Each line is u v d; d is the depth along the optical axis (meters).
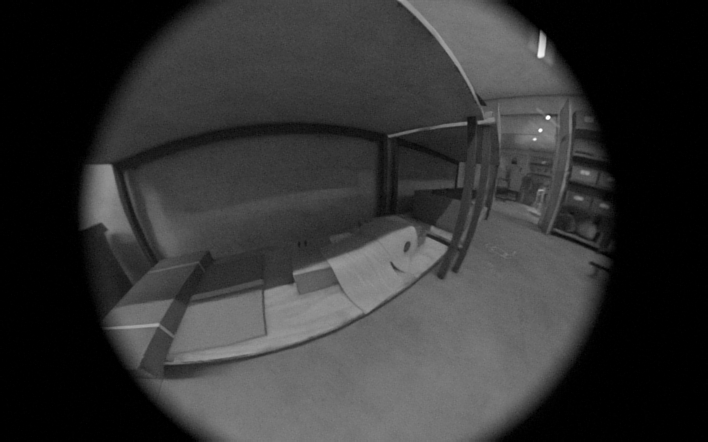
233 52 0.082
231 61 0.099
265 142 0.542
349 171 0.841
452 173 1.703
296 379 0.219
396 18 0.063
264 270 0.475
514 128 1.560
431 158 1.273
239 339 0.188
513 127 1.548
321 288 0.405
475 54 0.494
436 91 0.245
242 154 0.501
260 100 0.276
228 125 0.359
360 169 0.876
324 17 0.067
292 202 0.723
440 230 0.789
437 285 0.578
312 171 0.724
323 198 0.813
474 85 1.021
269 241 0.716
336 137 0.721
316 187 0.768
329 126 0.624
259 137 0.516
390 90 0.291
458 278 0.587
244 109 0.295
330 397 0.178
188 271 0.295
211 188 0.461
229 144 0.447
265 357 0.266
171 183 0.319
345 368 0.269
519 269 0.471
